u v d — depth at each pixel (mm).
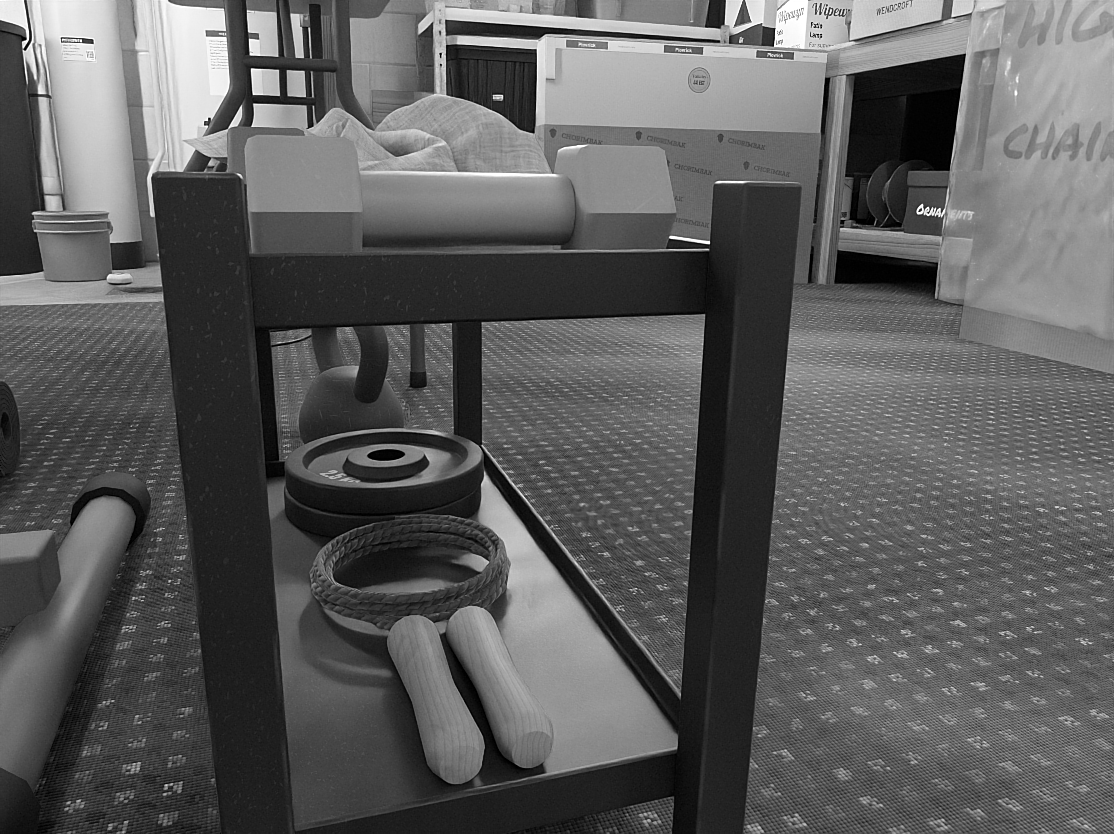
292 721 434
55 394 1333
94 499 769
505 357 1667
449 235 345
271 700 298
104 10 2950
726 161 2834
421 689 422
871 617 683
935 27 2421
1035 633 661
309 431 983
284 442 1110
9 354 1623
